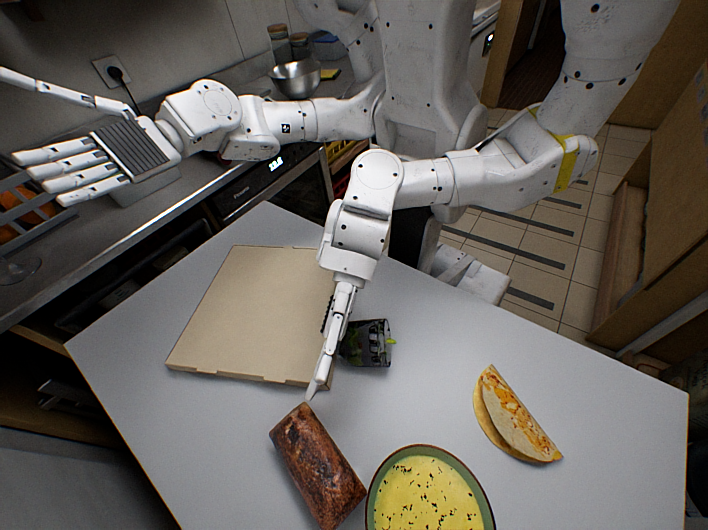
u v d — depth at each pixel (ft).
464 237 5.912
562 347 1.733
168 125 1.455
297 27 5.122
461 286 3.648
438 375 1.696
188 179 2.832
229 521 1.352
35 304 1.998
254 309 1.994
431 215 2.304
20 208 2.235
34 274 2.132
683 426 1.421
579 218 5.948
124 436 1.644
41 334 2.153
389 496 1.218
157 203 2.602
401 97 1.662
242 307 2.015
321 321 1.879
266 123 1.773
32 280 2.091
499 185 1.455
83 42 3.067
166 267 3.115
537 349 1.740
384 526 1.158
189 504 1.409
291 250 2.329
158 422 1.676
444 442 1.475
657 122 7.717
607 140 7.759
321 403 1.657
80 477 1.831
